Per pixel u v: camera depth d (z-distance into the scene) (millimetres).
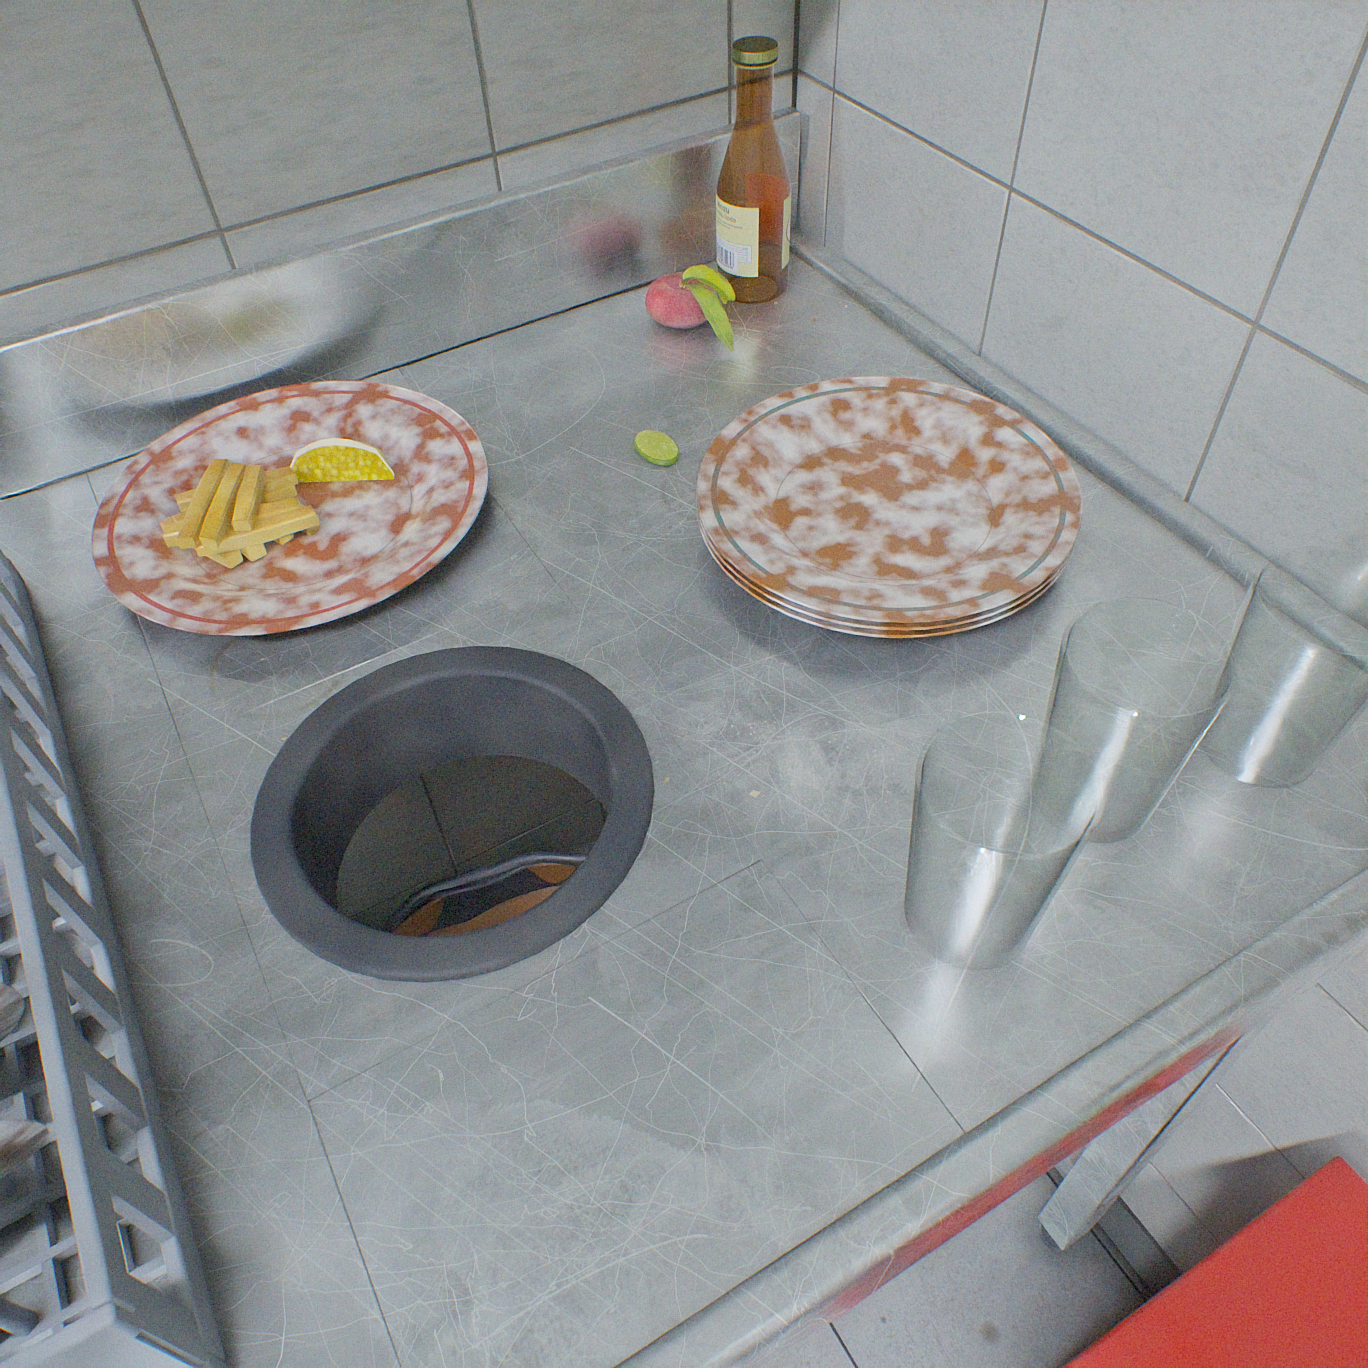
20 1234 438
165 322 728
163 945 520
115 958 503
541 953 509
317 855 592
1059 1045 470
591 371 820
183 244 728
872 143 825
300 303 765
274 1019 493
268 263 744
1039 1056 467
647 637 638
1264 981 476
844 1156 444
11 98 630
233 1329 413
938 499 680
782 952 504
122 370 734
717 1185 439
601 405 791
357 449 729
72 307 718
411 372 829
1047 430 740
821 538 661
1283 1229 735
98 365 724
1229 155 579
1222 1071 839
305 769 581
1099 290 693
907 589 614
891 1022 480
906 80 767
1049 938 503
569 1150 450
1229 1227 1003
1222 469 666
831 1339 1167
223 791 578
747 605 652
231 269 753
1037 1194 1252
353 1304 417
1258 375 618
